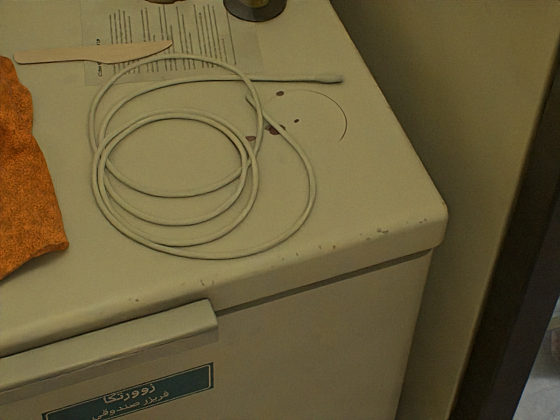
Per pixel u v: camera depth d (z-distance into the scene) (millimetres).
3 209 1086
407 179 1151
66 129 1174
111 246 1091
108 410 1183
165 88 1212
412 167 1160
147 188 1127
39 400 1126
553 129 1013
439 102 1227
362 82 1226
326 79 1217
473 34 1111
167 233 1102
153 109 1194
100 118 1184
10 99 1120
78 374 1051
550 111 1010
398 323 1262
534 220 1090
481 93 1128
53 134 1170
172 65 1231
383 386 1361
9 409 1119
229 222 1113
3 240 1071
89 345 1052
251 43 1254
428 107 1258
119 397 1172
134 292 1062
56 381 1047
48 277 1069
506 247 1163
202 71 1227
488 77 1105
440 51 1192
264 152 1165
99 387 1146
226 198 1129
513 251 1150
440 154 1259
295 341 1213
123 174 1143
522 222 1115
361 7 1368
